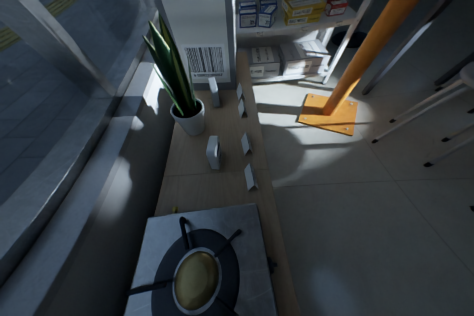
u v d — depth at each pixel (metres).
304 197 0.965
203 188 0.580
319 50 1.423
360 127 1.249
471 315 0.719
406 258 0.802
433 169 1.041
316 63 1.402
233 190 0.571
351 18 1.166
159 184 0.725
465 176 1.013
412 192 0.967
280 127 1.289
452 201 0.939
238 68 1.023
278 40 1.541
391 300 0.728
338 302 0.721
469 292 0.751
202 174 0.612
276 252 0.463
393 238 0.844
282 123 1.312
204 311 0.348
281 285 0.425
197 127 0.675
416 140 1.161
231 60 0.768
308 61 1.380
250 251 0.401
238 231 0.392
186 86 0.517
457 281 0.767
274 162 1.109
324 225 0.878
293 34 1.513
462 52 1.660
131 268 0.530
